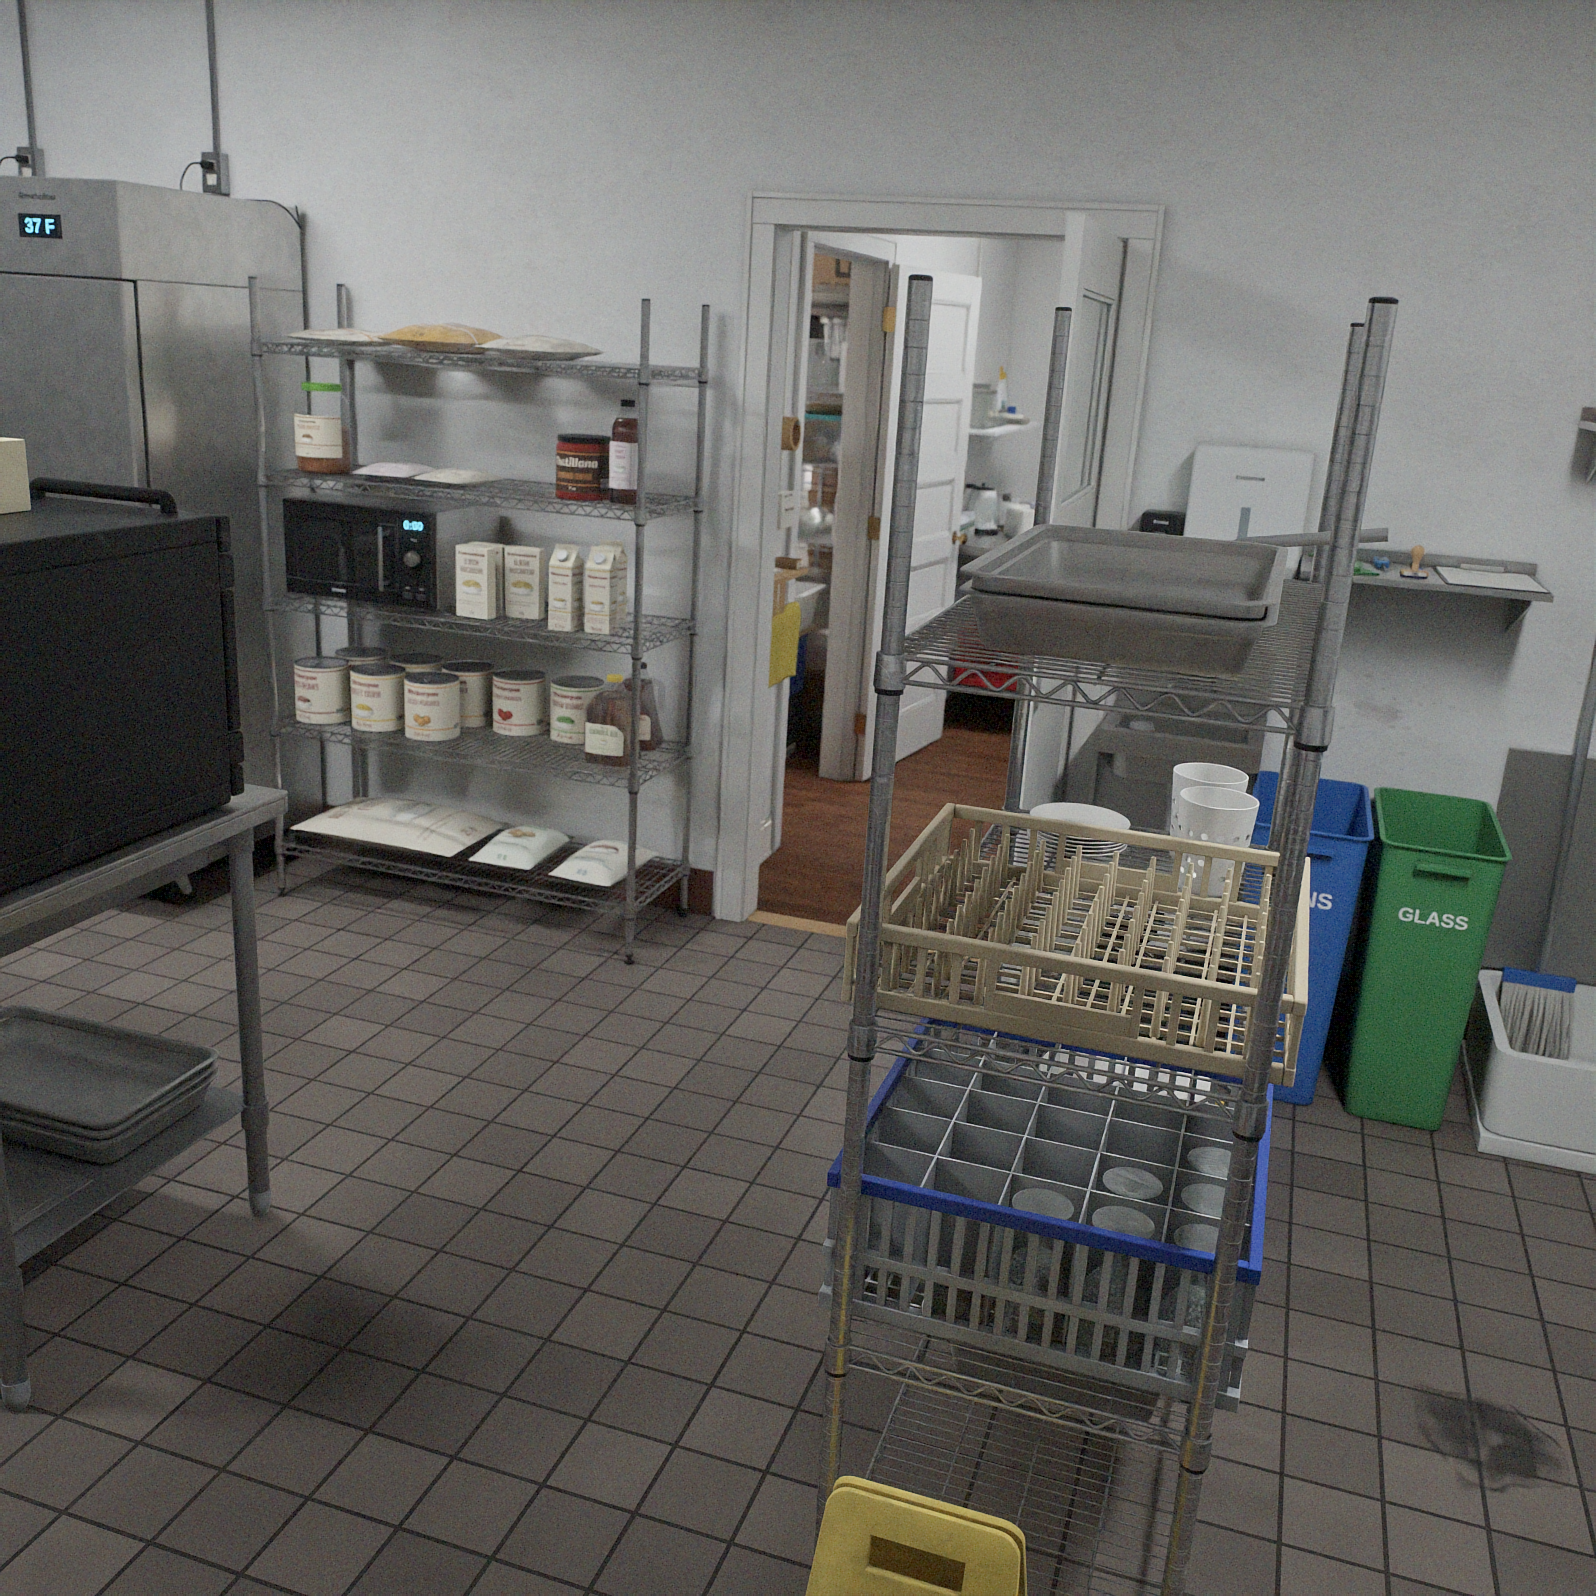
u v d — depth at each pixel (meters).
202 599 2.545
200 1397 2.516
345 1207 3.070
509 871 4.487
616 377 3.855
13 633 2.175
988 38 3.790
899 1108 2.060
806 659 7.043
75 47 4.614
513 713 4.468
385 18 4.276
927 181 3.928
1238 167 3.688
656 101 4.096
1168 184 3.748
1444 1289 3.022
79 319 3.939
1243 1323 1.674
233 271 4.254
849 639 6.059
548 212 4.276
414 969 4.197
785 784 6.124
